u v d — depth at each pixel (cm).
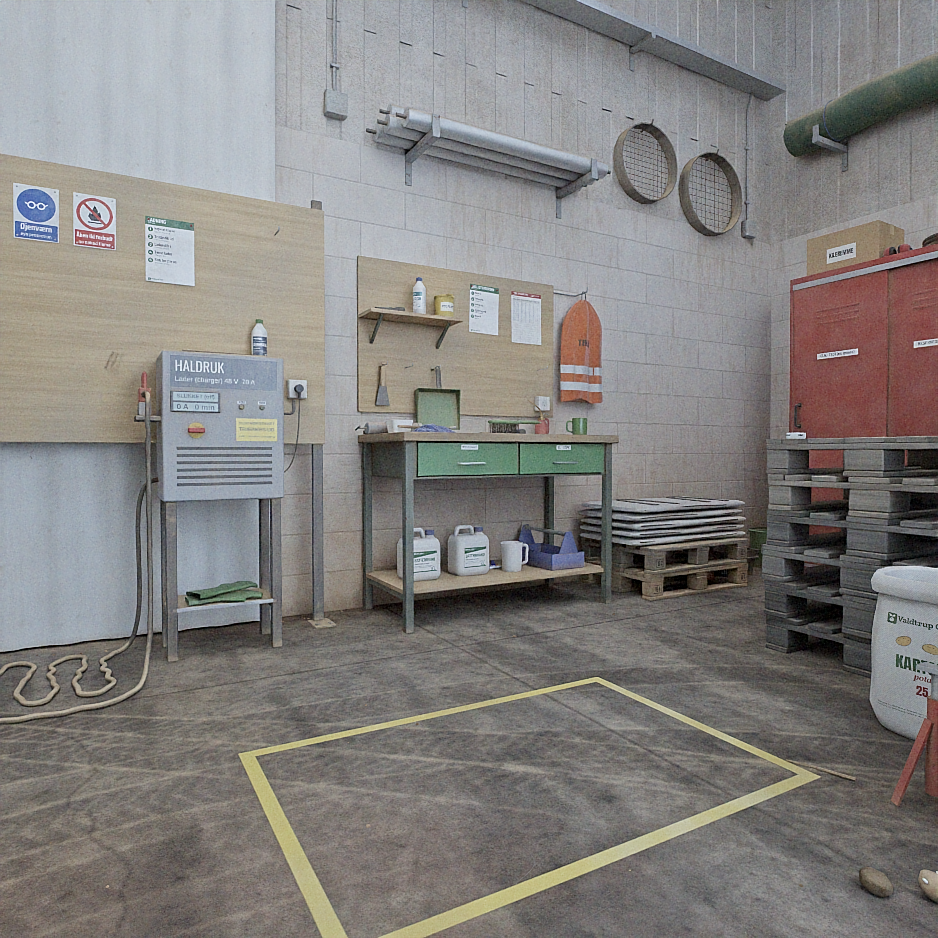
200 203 280.8
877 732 187.0
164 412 246.5
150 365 272.6
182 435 249.7
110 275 264.7
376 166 340.6
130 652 263.2
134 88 278.8
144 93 280.7
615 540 370.3
